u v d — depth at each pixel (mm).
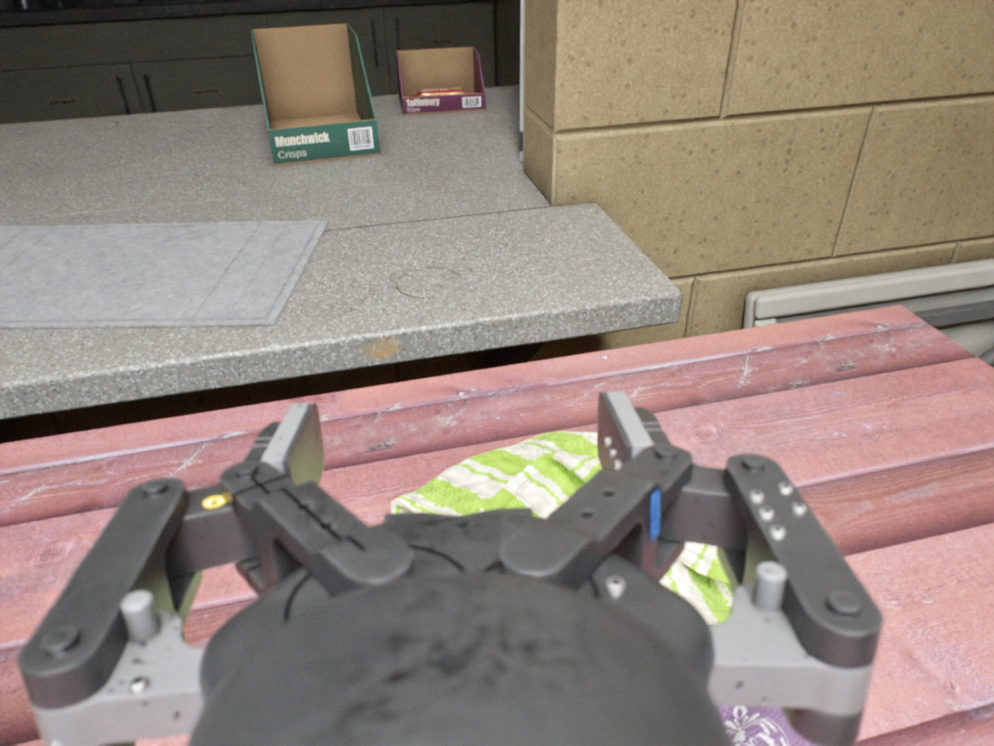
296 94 1261
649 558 151
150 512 149
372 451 556
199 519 157
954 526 483
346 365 688
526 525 127
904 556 463
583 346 1070
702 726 79
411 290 747
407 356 699
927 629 418
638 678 78
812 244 1064
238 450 560
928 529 481
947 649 407
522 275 770
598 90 862
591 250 819
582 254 810
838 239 1075
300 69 1241
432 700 68
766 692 118
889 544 471
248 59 2687
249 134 1215
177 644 123
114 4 2523
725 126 927
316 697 72
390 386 627
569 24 813
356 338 675
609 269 779
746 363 647
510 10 2593
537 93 924
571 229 868
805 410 589
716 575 419
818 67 911
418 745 64
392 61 2807
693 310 1084
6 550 480
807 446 552
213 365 655
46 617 119
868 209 1053
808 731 120
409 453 554
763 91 912
